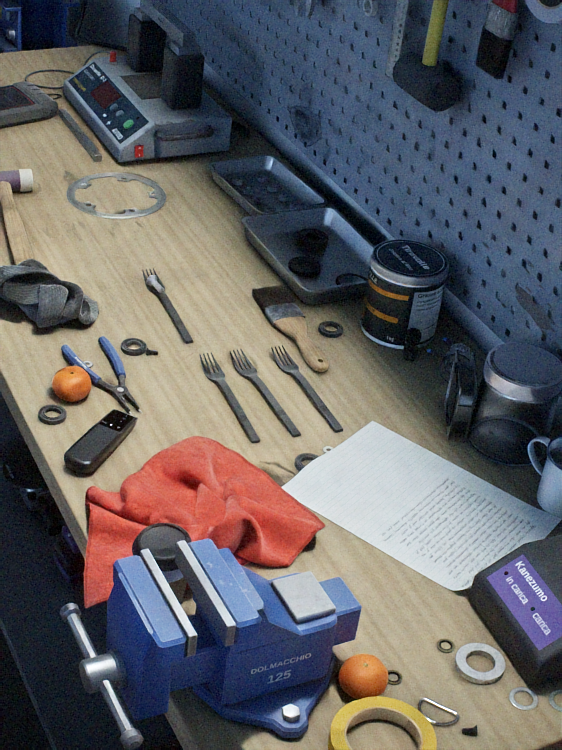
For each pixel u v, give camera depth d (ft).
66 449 5.392
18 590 7.767
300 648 4.252
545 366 5.519
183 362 6.016
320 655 4.324
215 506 5.044
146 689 4.008
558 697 4.512
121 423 5.485
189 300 6.476
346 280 6.797
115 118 7.812
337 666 4.539
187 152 7.801
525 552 4.792
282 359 6.098
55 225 6.977
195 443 5.372
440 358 6.277
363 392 5.968
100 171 7.576
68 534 7.798
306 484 5.358
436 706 4.417
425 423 5.817
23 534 8.186
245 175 7.714
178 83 7.673
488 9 5.527
